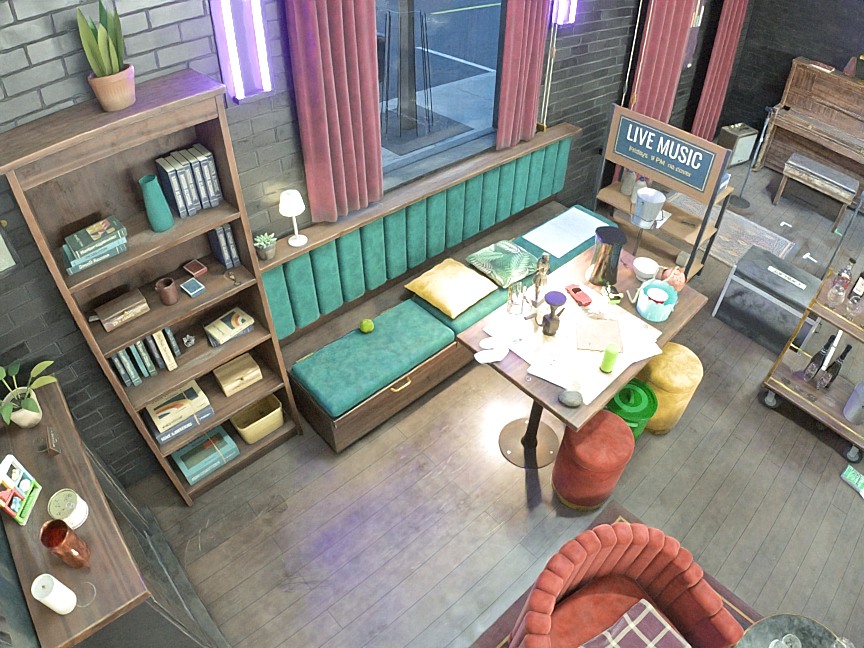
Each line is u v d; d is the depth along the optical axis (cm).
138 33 160.3
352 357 272.3
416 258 316.9
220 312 245.9
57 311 189.3
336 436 265.1
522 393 315.7
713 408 307.2
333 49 208.3
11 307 174.0
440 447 286.7
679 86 474.7
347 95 223.9
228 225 208.1
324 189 244.3
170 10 163.6
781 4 487.3
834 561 229.1
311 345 289.5
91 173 172.5
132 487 259.1
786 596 218.4
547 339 243.5
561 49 325.0
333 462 277.9
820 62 486.5
